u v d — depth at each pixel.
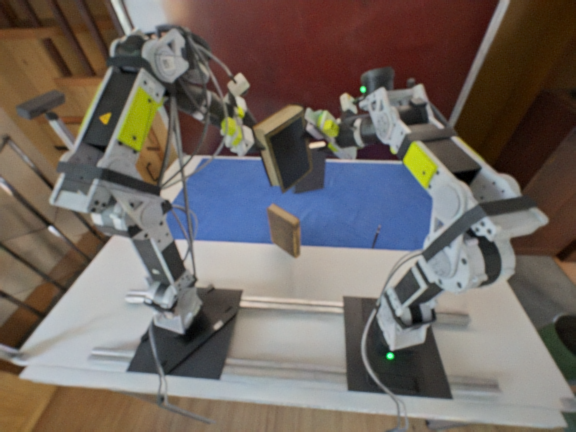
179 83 0.418
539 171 1.259
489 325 0.656
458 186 0.273
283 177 0.670
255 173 1.187
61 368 0.598
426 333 0.609
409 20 0.851
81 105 1.263
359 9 0.840
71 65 1.186
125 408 1.160
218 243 0.875
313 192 1.075
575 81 1.582
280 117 0.599
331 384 0.566
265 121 0.600
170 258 0.456
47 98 0.622
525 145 1.340
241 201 1.038
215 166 1.236
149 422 1.122
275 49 0.942
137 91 0.333
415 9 0.829
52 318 0.685
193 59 0.411
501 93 1.977
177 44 0.377
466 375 0.575
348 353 0.579
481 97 2.006
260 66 0.987
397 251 0.839
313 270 0.788
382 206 1.003
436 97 1.021
